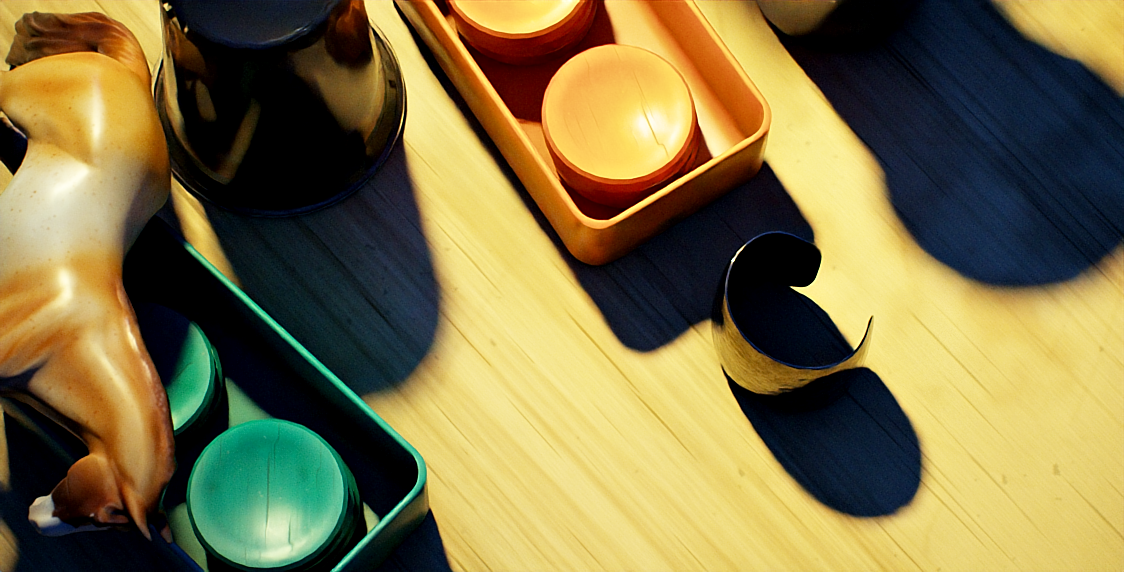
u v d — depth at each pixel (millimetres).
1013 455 1090
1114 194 1127
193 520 1037
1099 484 1087
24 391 1000
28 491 1078
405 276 1109
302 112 1058
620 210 1117
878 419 1094
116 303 1009
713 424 1092
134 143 1029
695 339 1103
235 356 1094
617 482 1084
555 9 1108
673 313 1107
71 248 1011
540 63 1134
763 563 1074
